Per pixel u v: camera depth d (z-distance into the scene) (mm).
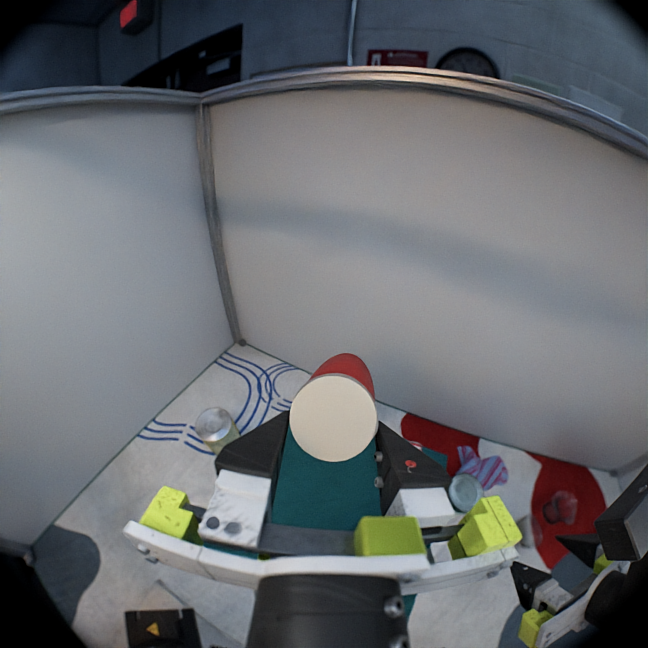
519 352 339
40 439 212
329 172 325
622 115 414
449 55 603
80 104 162
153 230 356
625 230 175
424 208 298
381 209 325
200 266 492
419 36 614
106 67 1106
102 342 317
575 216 206
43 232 188
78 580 147
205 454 418
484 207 261
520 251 266
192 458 405
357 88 241
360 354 510
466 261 310
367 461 444
